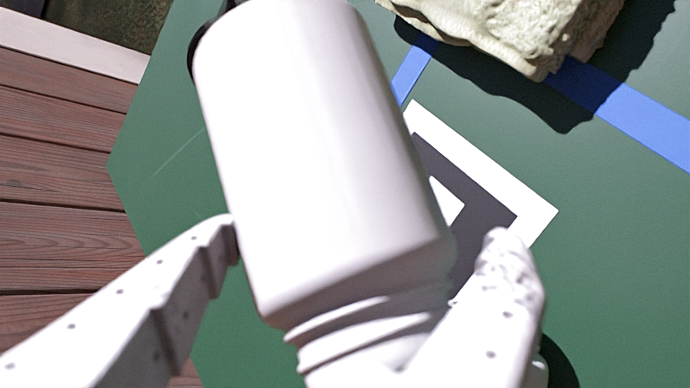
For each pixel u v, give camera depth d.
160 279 0.091
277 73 0.107
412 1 0.251
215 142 0.117
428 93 0.267
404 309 0.097
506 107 0.236
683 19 0.190
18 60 0.816
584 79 0.212
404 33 0.282
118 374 0.073
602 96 0.207
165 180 0.453
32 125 0.687
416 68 0.273
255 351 0.341
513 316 0.080
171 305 0.088
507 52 0.214
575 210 0.210
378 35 0.295
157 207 0.457
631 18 0.203
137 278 0.091
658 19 0.196
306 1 0.114
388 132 0.108
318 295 0.095
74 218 0.580
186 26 0.457
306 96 0.105
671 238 0.185
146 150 0.485
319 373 0.099
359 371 0.056
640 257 0.191
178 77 0.457
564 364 0.206
